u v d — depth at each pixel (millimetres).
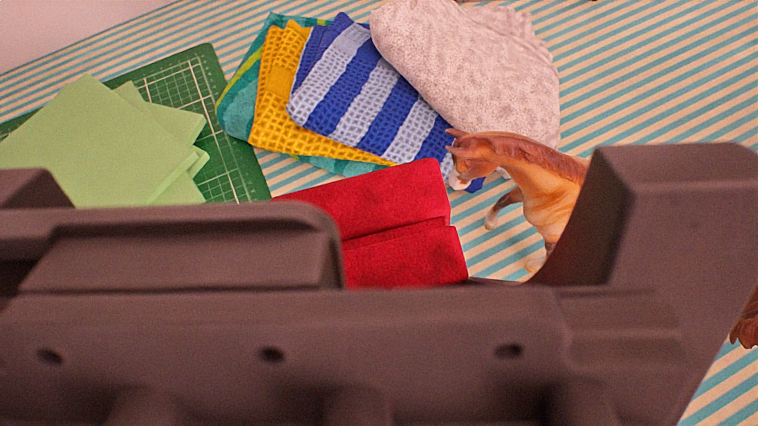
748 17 494
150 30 563
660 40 489
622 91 464
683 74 467
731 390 337
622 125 446
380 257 158
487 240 406
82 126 451
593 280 64
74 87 476
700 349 68
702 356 69
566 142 443
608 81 471
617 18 508
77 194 416
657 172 55
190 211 52
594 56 486
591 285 64
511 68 438
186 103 502
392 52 399
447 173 409
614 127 446
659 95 458
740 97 449
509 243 403
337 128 391
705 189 53
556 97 434
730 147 58
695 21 497
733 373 342
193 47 539
